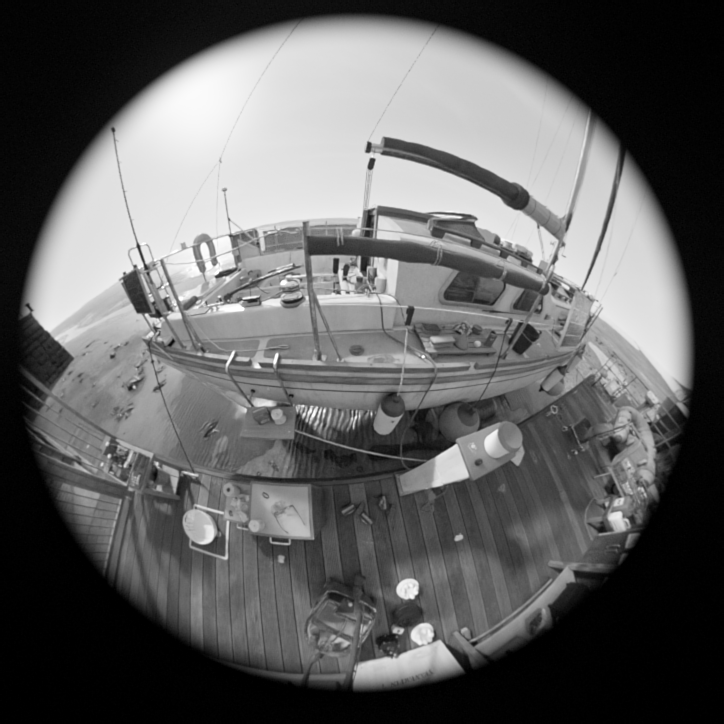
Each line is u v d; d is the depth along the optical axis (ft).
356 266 7.413
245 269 6.865
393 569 2.278
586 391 6.228
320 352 2.674
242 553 2.153
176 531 1.824
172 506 2.361
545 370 3.519
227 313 2.724
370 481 4.445
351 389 3.008
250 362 2.640
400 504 3.795
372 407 3.810
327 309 3.013
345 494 4.035
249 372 2.680
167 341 2.713
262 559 2.180
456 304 3.403
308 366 2.613
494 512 3.054
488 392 3.718
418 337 3.330
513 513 2.805
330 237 1.514
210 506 2.920
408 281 3.042
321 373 2.694
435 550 2.569
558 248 4.490
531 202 3.181
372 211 4.430
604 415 4.298
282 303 2.838
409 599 1.504
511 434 1.538
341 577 2.110
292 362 2.600
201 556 1.609
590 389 6.307
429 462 2.763
